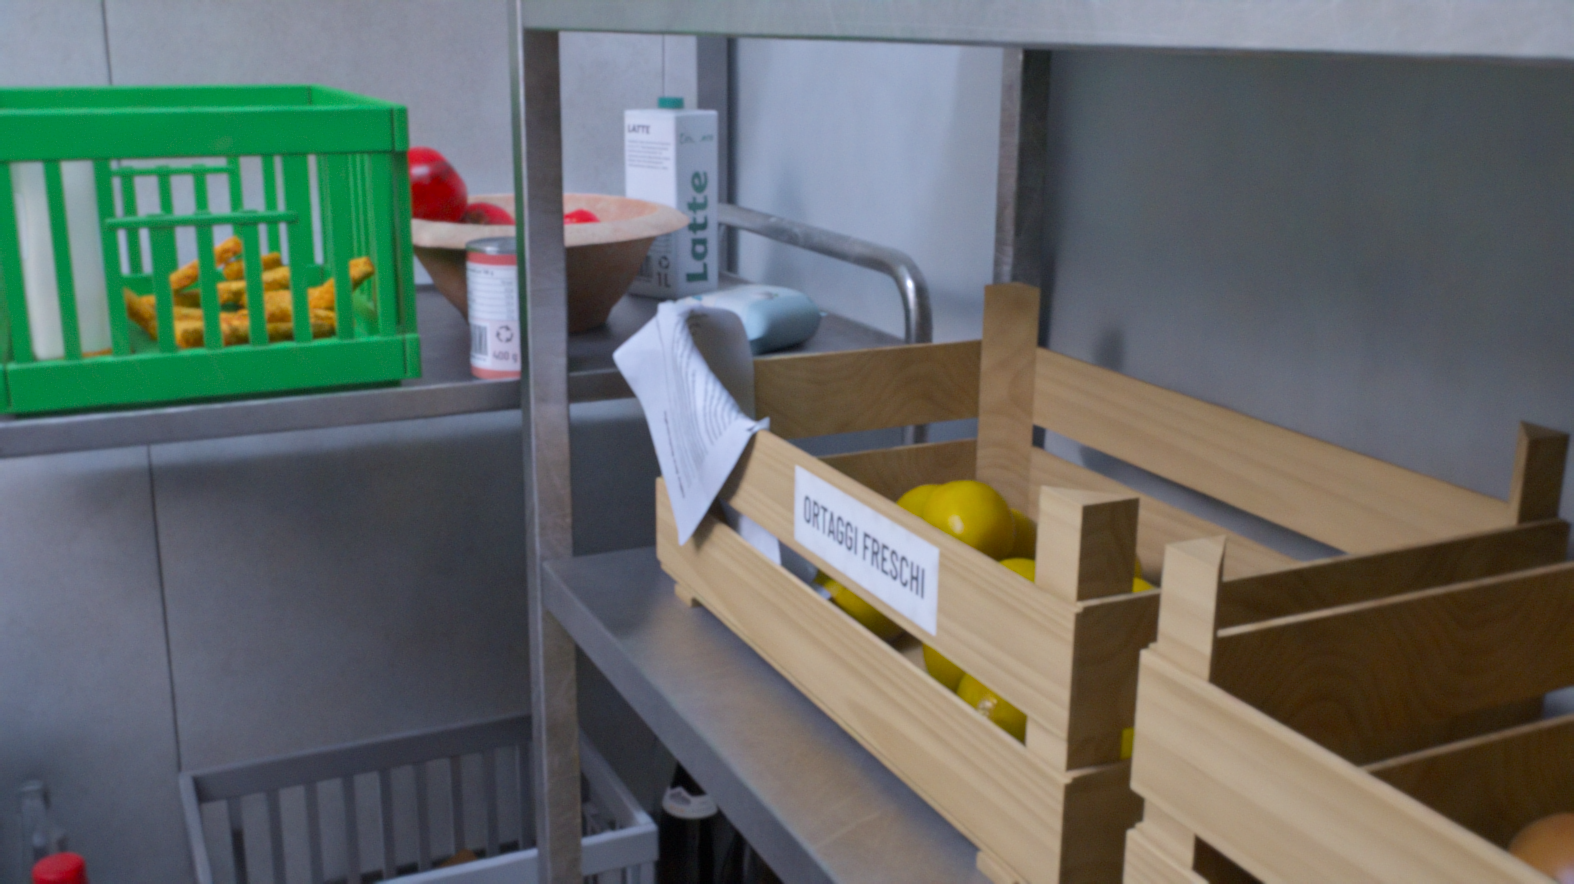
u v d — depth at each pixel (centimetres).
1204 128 111.0
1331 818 52.3
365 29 163.5
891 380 116.4
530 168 108.5
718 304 133.7
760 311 132.1
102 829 172.1
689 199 159.2
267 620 174.3
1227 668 62.5
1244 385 110.0
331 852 184.3
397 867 176.6
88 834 171.6
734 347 110.1
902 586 78.4
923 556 76.1
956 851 76.0
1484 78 89.1
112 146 106.9
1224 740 56.9
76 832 170.9
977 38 54.9
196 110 108.7
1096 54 121.5
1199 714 58.1
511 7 106.8
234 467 168.7
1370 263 98.2
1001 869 72.9
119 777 171.5
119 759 171.0
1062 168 127.1
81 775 169.7
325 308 127.6
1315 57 40.7
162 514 166.6
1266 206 106.2
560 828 122.3
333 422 114.2
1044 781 68.3
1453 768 70.1
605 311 146.1
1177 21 45.2
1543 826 65.5
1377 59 38.8
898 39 60.0
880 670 81.7
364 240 131.0
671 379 103.3
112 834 172.7
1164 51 46.1
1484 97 89.2
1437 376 94.3
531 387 112.5
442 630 183.5
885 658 81.0
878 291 158.0
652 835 144.9
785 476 90.2
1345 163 99.3
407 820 187.5
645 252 144.9
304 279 114.6
